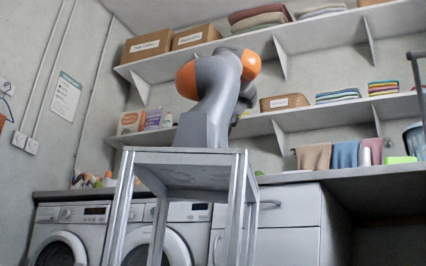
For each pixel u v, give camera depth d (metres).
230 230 1.147
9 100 2.410
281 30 2.529
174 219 1.934
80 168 2.873
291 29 2.509
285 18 2.648
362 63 2.477
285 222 1.661
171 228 1.938
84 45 3.015
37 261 2.238
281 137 2.494
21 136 2.433
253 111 2.728
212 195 1.575
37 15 2.642
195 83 1.524
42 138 2.609
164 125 2.822
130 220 2.057
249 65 1.902
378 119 2.258
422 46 2.322
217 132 1.428
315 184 1.663
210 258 1.756
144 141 2.896
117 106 3.277
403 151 2.152
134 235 1.966
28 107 2.514
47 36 2.710
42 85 2.646
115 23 3.341
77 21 2.968
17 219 2.374
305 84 2.617
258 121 2.448
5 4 2.416
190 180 1.503
